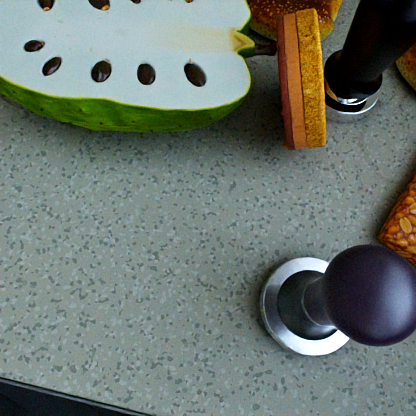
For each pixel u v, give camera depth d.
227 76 0.210
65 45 0.208
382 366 0.230
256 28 0.289
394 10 0.195
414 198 0.249
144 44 0.212
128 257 0.238
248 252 0.244
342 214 0.257
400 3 0.193
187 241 0.244
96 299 0.229
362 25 0.212
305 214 0.255
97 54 0.208
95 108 0.205
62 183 0.249
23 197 0.244
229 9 0.224
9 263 0.231
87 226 0.242
